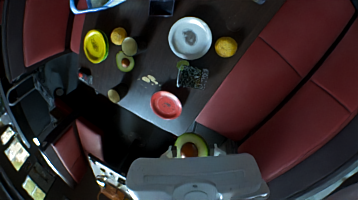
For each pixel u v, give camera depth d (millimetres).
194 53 436
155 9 352
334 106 433
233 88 823
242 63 729
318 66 662
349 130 353
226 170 180
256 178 164
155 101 561
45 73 1213
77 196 1372
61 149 932
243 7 348
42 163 2584
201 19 382
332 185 404
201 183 145
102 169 1143
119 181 1180
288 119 674
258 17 362
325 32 534
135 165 173
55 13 309
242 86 810
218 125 1004
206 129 1444
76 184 1473
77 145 1300
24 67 267
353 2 355
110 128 1657
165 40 429
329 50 600
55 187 1134
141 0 335
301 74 724
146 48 435
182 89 543
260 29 385
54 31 389
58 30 420
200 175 173
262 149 750
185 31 393
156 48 446
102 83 540
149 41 430
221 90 840
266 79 769
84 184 1615
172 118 598
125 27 392
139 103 597
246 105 886
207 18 379
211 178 169
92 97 1476
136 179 148
